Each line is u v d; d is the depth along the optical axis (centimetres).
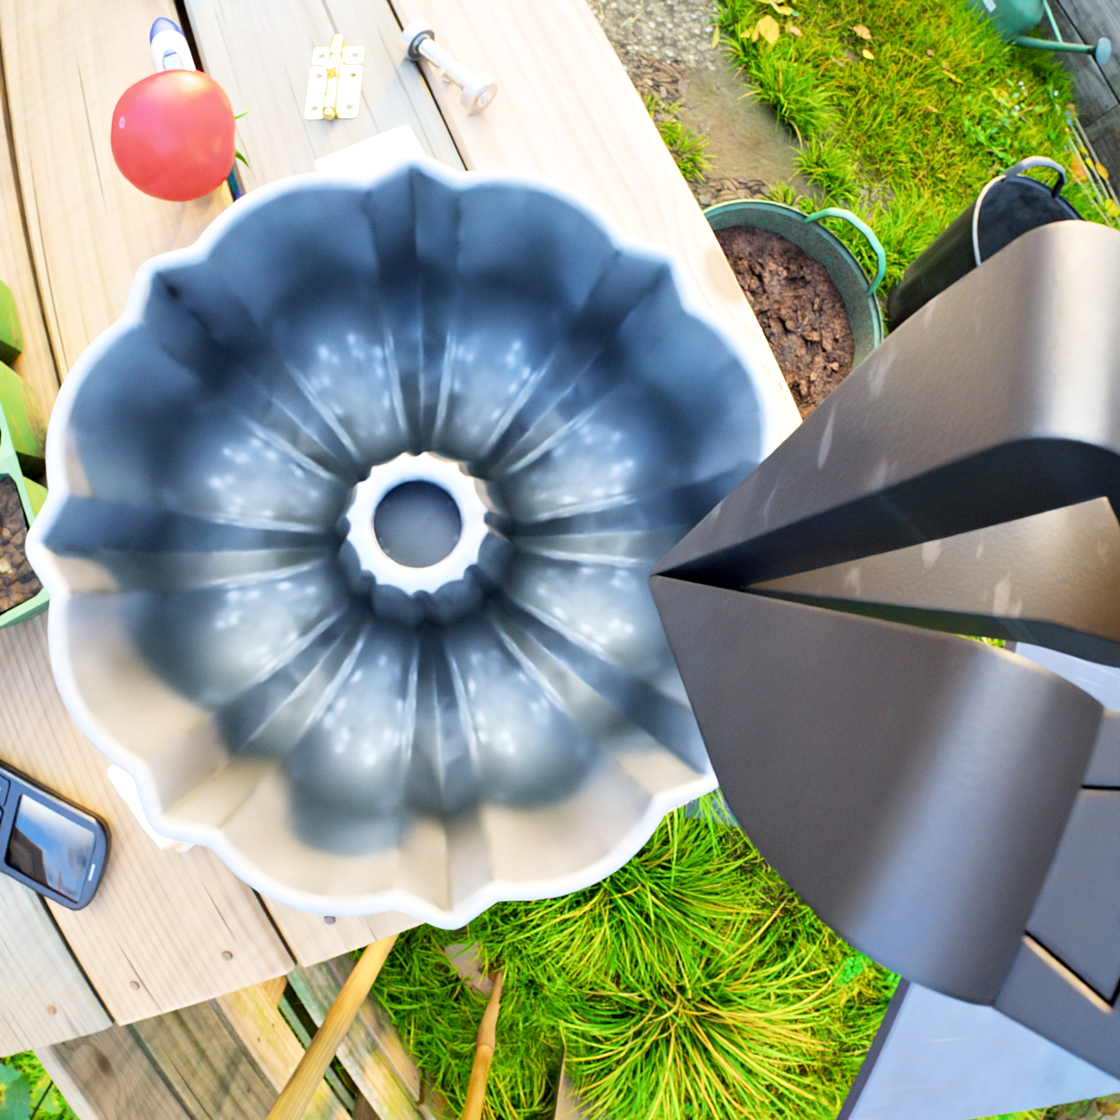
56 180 26.4
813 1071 113.0
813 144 119.5
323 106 27.8
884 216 126.3
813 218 88.3
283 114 28.5
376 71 29.3
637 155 31.7
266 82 28.4
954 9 134.7
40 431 24.9
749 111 122.4
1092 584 5.8
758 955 107.5
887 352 5.5
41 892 23.4
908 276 116.6
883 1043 27.5
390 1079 82.5
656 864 106.8
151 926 25.5
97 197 26.8
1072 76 133.8
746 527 7.3
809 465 6.3
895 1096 27.3
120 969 25.0
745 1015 100.0
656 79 119.3
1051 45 122.9
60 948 24.7
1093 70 130.3
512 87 30.7
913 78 129.6
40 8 26.4
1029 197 100.0
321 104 28.7
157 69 26.4
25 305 26.1
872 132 123.0
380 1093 77.0
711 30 122.5
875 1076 27.1
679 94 119.9
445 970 103.6
